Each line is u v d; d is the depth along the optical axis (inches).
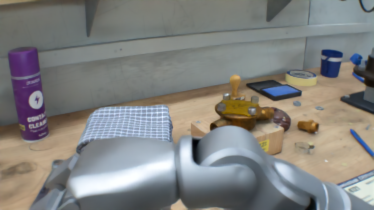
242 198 9.72
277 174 10.29
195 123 26.78
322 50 47.10
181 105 35.93
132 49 34.71
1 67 28.47
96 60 34.02
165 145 10.68
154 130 24.98
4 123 31.02
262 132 25.56
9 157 25.17
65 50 31.16
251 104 26.46
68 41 31.89
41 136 27.94
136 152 10.34
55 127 30.48
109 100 36.22
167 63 38.40
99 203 9.09
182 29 37.93
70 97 33.84
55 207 9.41
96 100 35.45
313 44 50.12
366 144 27.27
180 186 9.63
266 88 39.92
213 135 10.56
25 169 23.73
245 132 10.69
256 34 42.49
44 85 32.03
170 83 39.47
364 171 24.03
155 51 36.13
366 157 25.95
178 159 9.78
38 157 25.42
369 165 24.80
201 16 38.62
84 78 33.98
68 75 33.00
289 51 47.85
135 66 36.50
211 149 9.89
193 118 32.90
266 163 10.03
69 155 25.92
